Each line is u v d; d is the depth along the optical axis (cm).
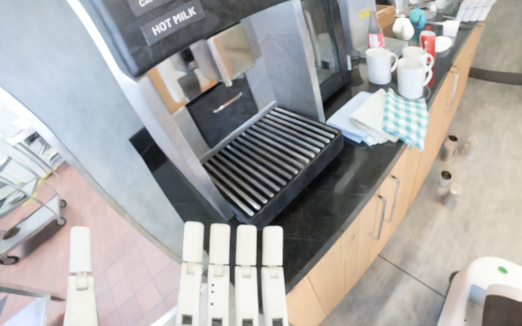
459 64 105.6
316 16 61.4
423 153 91.2
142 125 76.2
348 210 43.4
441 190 128.6
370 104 58.0
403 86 59.2
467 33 82.5
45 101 50.9
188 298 14.0
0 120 274.2
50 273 167.8
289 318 57.1
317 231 42.4
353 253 69.1
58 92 52.4
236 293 15.1
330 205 45.3
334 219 43.0
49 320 134.2
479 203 111.8
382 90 62.9
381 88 67.2
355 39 80.7
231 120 54.6
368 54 68.0
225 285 15.3
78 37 50.6
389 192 69.3
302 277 39.8
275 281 16.2
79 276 10.7
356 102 62.6
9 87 45.2
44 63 47.7
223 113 52.4
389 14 104.2
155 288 137.0
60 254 182.3
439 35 87.1
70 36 49.2
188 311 13.3
